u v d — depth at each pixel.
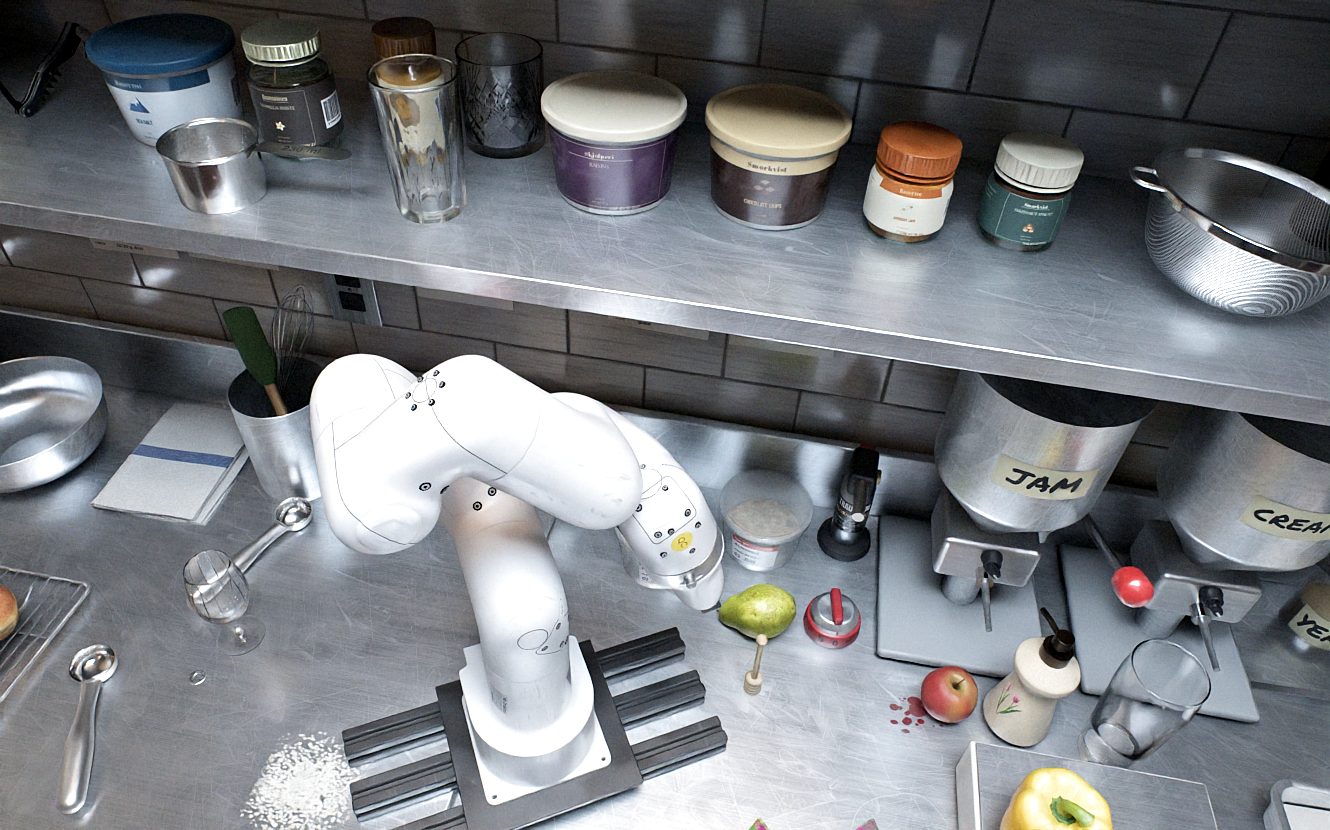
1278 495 0.829
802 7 0.837
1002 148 0.742
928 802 0.949
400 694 1.009
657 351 1.150
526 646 0.757
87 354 1.313
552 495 0.649
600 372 1.192
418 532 0.621
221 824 0.895
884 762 0.980
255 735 0.965
